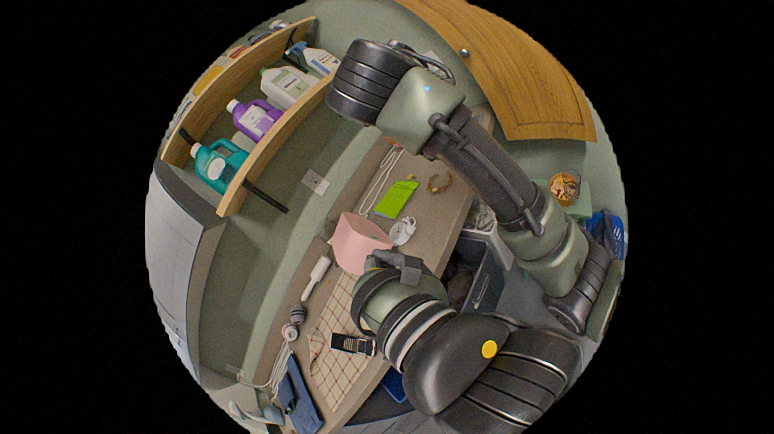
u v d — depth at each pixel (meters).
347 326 0.457
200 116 0.278
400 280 0.140
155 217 0.157
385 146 0.880
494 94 0.379
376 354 0.343
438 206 0.453
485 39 0.217
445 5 0.140
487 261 0.678
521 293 0.868
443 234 0.398
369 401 0.505
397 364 0.095
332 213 0.776
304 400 0.364
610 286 0.058
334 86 0.123
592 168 0.363
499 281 0.866
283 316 0.688
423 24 0.312
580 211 0.425
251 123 0.396
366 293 0.130
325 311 0.567
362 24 0.370
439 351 0.077
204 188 0.449
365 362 0.349
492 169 0.118
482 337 0.079
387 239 0.464
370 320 0.132
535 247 0.129
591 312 0.079
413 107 0.110
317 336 0.498
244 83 0.407
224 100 0.367
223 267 0.533
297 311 0.624
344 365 0.384
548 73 0.177
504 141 0.650
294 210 0.695
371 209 0.702
